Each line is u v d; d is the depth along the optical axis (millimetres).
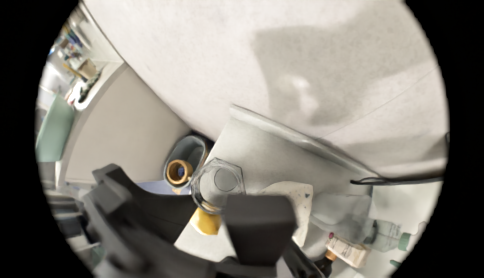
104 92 197
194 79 194
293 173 201
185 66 165
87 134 164
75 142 117
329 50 61
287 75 107
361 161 163
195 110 376
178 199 83
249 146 222
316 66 80
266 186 190
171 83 253
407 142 53
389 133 73
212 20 77
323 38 56
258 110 200
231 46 102
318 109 126
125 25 86
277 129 201
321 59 72
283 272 108
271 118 204
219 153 214
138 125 403
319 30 52
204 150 743
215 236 147
